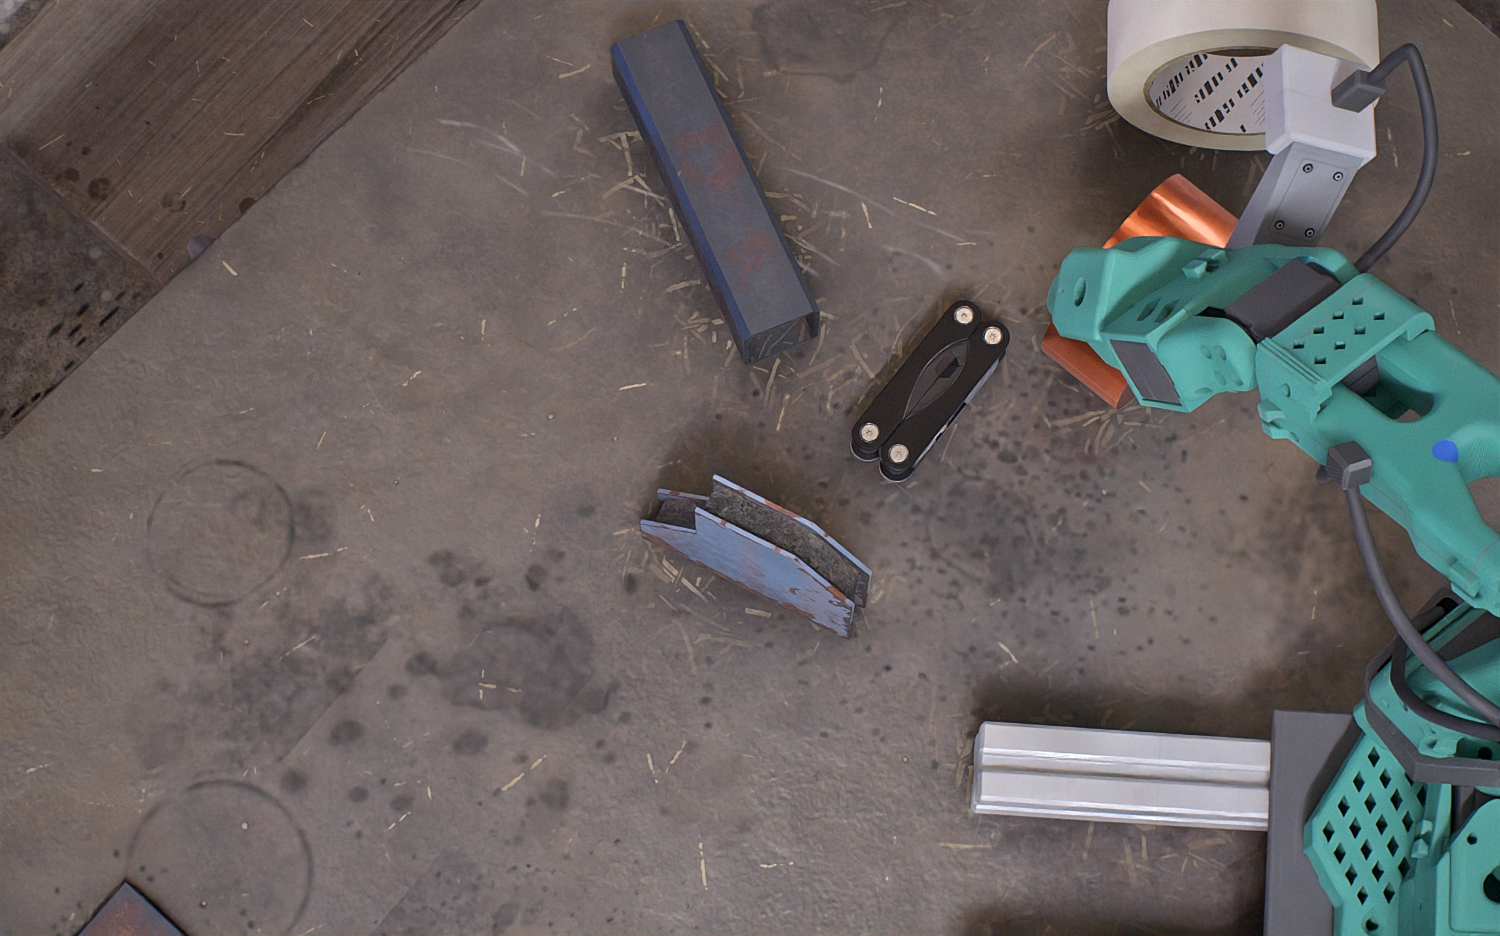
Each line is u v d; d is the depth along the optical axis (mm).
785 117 1026
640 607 963
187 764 943
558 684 953
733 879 930
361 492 977
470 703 951
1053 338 940
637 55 999
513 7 1043
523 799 940
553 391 990
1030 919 925
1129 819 924
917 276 1005
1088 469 980
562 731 948
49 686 952
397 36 1789
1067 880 930
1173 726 948
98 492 977
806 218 1013
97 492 977
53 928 923
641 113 994
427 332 997
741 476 979
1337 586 965
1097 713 950
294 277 1005
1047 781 907
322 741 946
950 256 1007
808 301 966
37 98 1776
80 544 970
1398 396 754
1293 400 738
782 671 955
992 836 935
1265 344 747
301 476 979
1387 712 825
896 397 971
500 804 939
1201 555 969
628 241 1009
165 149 1762
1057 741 912
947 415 969
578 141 1023
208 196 1751
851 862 932
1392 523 973
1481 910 814
